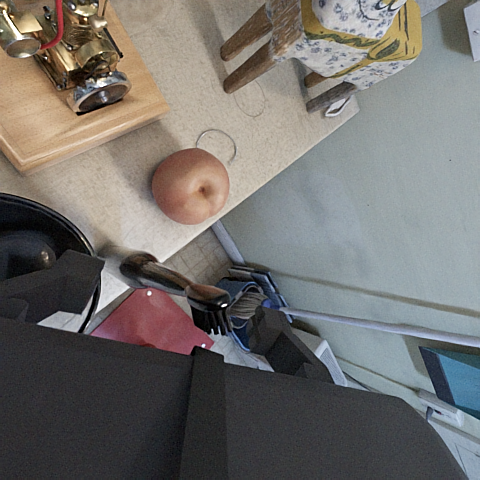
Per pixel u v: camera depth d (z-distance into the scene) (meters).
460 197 0.524
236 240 1.291
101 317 1.076
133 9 0.292
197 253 1.329
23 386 0.055
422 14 0.402
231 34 0.368
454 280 0.635
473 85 0.420
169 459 0.056
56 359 0.062
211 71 0.348
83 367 0.063
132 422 0.058
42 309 0.094
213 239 1.384
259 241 1.149
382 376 1.095
